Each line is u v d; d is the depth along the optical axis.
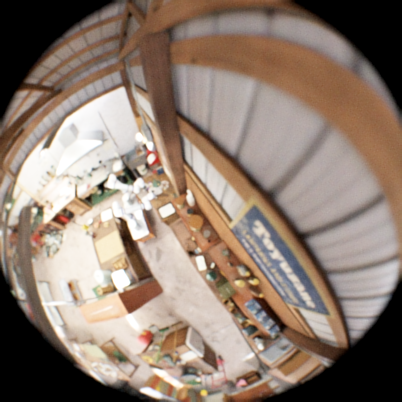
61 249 2.507
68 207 2.535
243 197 0.626
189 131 0.768
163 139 0.909
